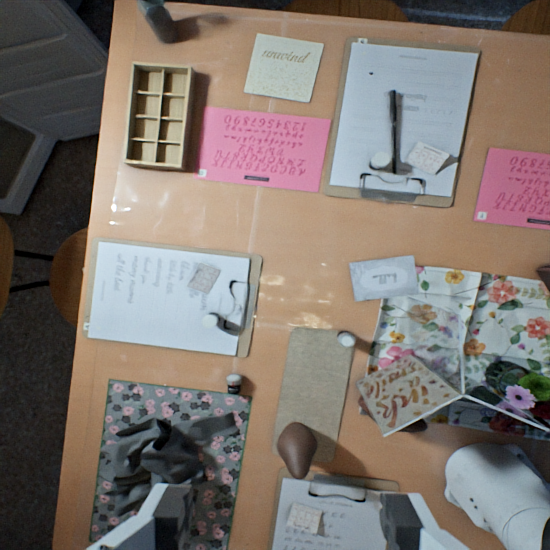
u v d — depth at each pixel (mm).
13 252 789
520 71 558
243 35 576
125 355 630
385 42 562
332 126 580
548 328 587
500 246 581
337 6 836
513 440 606
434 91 562
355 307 602
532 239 578
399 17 830
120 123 598
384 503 114
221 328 611
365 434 619
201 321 575
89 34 826
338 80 574
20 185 1307
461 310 592
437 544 96
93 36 846
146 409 635
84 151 1368
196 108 589
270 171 590
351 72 566
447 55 556
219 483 639
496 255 583
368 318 602
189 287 593
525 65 557
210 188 599
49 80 941
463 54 555
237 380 593
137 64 560
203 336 614
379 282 594
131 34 585
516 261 582
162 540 106
